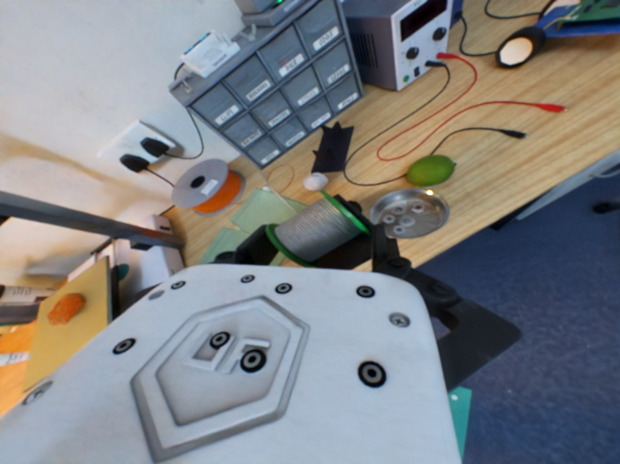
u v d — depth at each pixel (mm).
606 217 838
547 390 711
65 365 55
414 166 332
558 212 905
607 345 701
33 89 384
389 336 52
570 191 920
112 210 631
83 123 450
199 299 70
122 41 386
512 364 768
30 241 596
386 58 431
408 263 96
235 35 446
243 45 381
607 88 317
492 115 373
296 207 457
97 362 54
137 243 490
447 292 82
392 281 69
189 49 397
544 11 376
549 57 377
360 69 512
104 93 428
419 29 389
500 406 737
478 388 777
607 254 792
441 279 971
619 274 759
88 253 713
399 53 409
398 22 364
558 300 792
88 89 414
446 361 61
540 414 695
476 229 307
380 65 457
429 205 337
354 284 69
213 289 74
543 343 760
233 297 69
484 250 953
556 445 658
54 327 420
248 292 70
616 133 289
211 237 536
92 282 436
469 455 718
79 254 701
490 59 427
